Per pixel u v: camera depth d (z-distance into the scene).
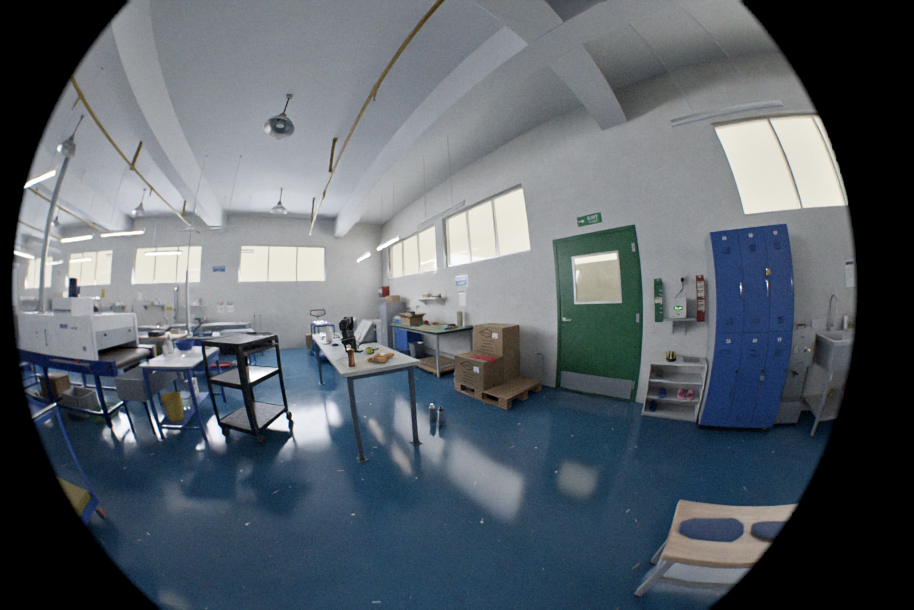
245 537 0.573
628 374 2.139
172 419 1.216
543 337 3.215
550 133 2.864
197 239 4.654
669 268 1.768
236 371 1.893
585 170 2.524
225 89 1.487
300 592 0.360
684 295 1.623
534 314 3.354
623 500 0.812
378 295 8.058
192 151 2.247
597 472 1.176
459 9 1.181
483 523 0.964
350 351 1.795
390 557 0.717
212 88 1.359
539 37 1.103
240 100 1.782
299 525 0.829
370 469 1.543
